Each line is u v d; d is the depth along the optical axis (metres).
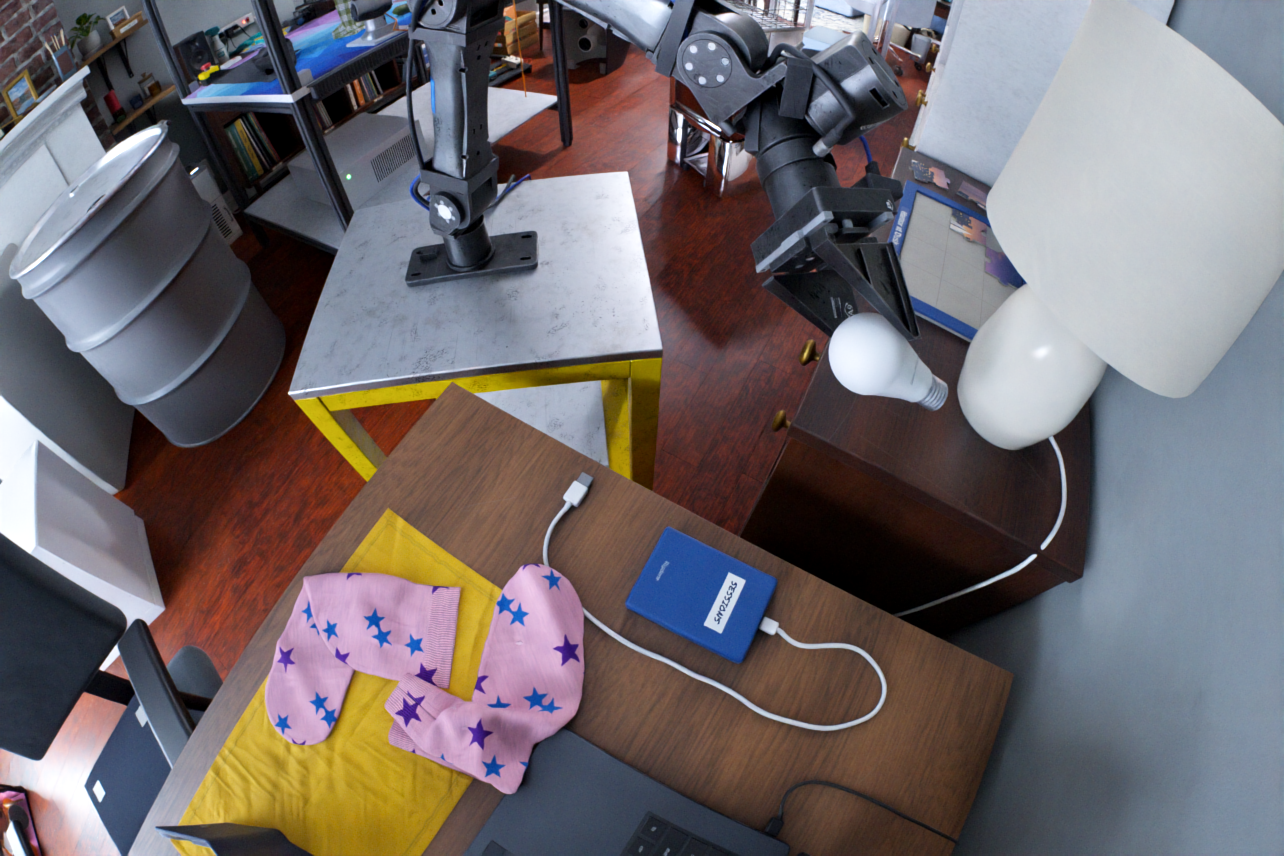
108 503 1.042
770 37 1.387
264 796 0.314
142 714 0.500
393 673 0.383
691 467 1.321
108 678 0.535
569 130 2.125
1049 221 0.243
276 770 0.329
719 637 0.395
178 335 1.078
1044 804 0.260
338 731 0.356
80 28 0.778
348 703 0.370
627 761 0.356
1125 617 0.287
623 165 2.075
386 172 1.632
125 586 0.929
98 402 1.199
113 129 1.172
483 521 0.464
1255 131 0.091
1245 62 0.161
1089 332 0.242
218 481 1.291
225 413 1.341
